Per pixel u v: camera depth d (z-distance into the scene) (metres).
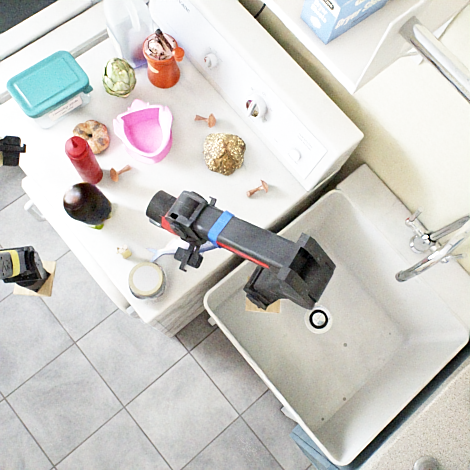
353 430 1.268
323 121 1.133
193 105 1.302
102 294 2.046
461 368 1.197
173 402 1.962
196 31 1.246
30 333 1.980
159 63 1.192
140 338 2.014
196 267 1.048
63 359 1.966
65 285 2.042
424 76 0.977
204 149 1.249
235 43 1.170
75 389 1.941
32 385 1.931
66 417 1.912
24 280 1.062
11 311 1.995
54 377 1.946
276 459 1.942
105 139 1.234
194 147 1.271
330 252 1.600
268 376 1.481
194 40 1.271
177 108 1.295
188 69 1.328
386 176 1.325
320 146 1.142
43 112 1.161
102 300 2.040
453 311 1.267
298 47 1.264
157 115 1.264
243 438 1.951
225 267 1.323
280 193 1.259
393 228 1.310
